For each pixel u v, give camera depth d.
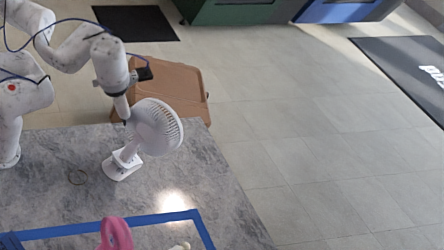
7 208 1.021
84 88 2.337
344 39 2.953
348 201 2.011
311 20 2.839
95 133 1.210
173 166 1.161
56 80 2.356
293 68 2.665
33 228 0.993
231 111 2.340
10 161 1.102
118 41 0.790
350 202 2.009
